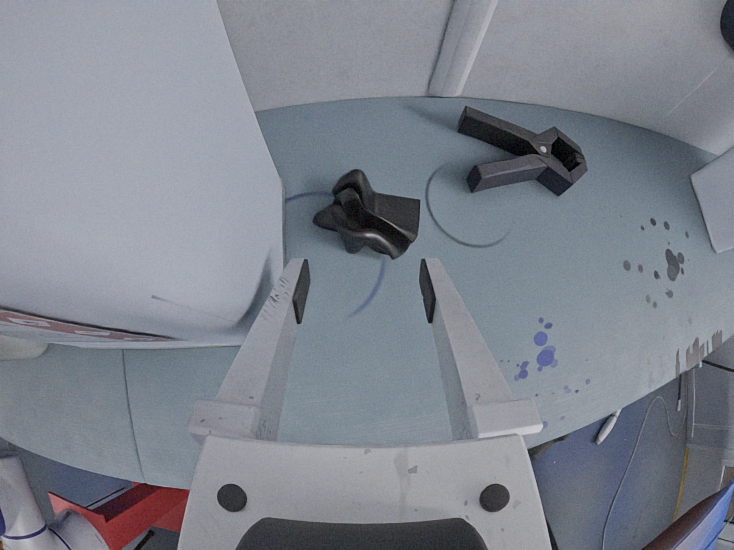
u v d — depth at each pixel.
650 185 0.259
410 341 0.210
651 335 0.221
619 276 0.231
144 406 0.188
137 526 0.568
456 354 0.104
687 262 0.243
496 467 0.056
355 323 0.211
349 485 0.055
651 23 0.127
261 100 0.235
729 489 0.301
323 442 0.193
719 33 0.086
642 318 0.224
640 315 0.225
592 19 0.148
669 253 0.242
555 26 0.166
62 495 0.814
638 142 0.273
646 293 0.230
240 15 0.147
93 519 0.393
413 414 0.200
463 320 0.119
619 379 0.211
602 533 0.942
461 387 0.093
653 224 0.247
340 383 0.202
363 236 0.196
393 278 0.219
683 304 0.231
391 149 0.240
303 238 0.221
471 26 0.171
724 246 0.233
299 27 0.169
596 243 0.236
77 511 0.389
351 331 0.210
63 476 0.847
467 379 0.095
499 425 0.077
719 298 0.238
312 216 0.225
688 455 1.009
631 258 0.236
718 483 0.681
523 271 0.225
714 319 0.231
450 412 0.104
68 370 0.185
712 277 0.243
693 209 0.262
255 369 0.098
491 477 0.055
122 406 0.185
